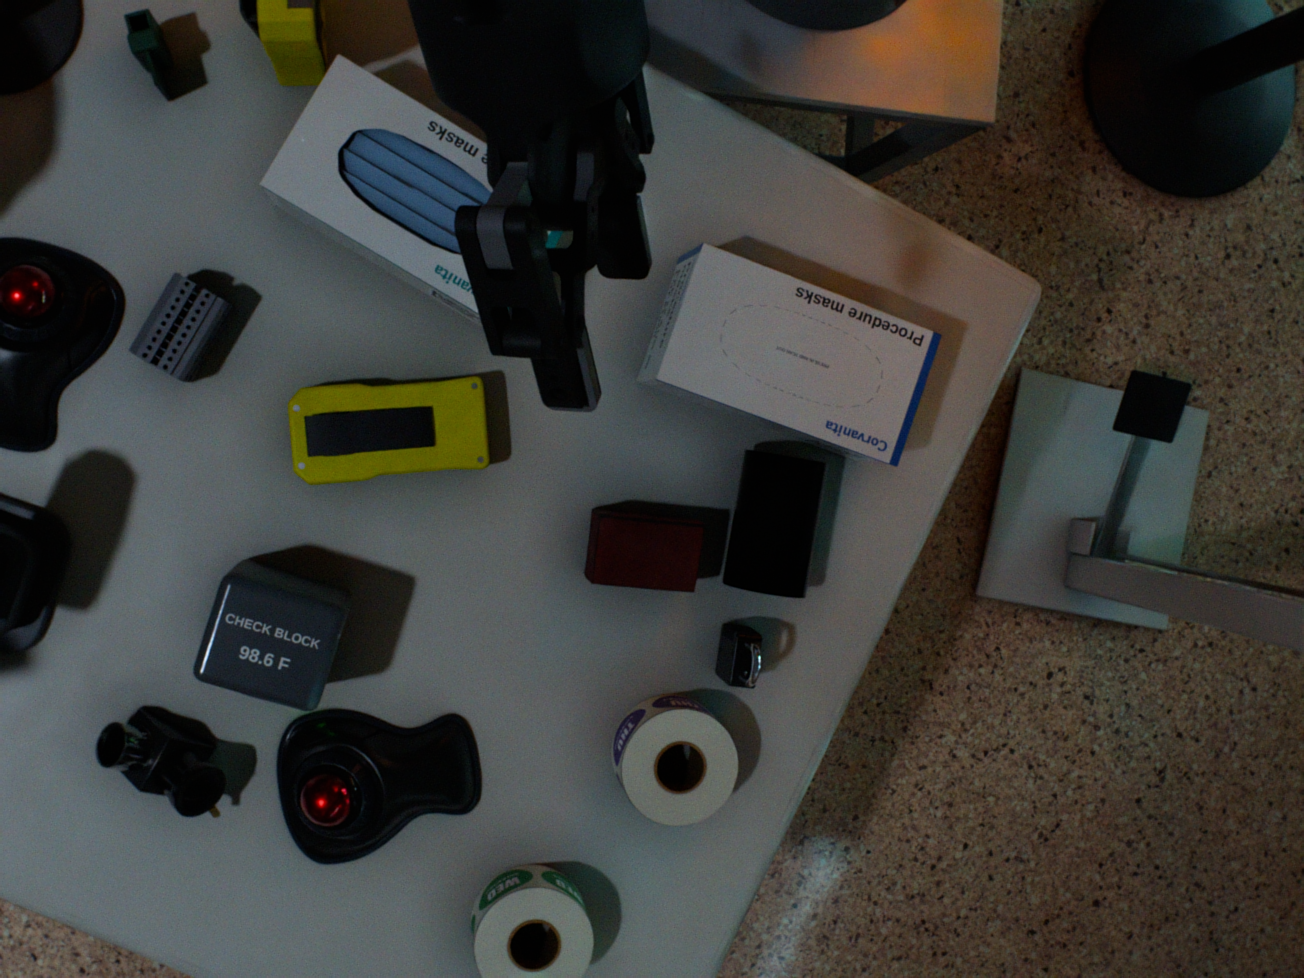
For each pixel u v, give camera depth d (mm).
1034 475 1833
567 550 994
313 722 961
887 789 1837
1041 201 1831
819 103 1211
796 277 1013
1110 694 1890
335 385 925
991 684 1856
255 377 947
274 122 940
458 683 985
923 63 1220
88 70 915
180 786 896
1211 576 1551
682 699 999
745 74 1191
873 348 939
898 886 1848
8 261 899
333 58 944
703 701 1019
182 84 927
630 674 1007
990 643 1853
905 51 1217
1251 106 1834
